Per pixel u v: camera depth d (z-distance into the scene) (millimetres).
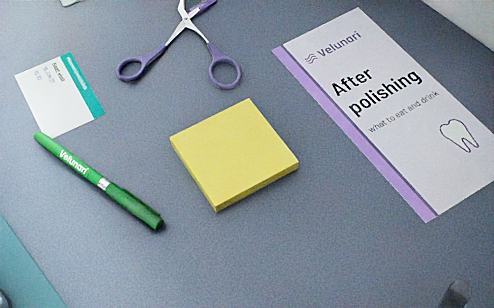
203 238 472
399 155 504
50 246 475
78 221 485
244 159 498
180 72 565
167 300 446
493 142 507
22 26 607
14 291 453
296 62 564
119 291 452
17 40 597
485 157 499
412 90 540
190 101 546
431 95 536
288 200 487
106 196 497
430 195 482
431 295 439
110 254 468
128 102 548
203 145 507
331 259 458
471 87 540
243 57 571
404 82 545
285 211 482
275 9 604
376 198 484
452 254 456
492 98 532
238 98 545
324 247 463
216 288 450
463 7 565
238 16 601
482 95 534
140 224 481
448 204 477
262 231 473
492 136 510
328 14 596
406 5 598
